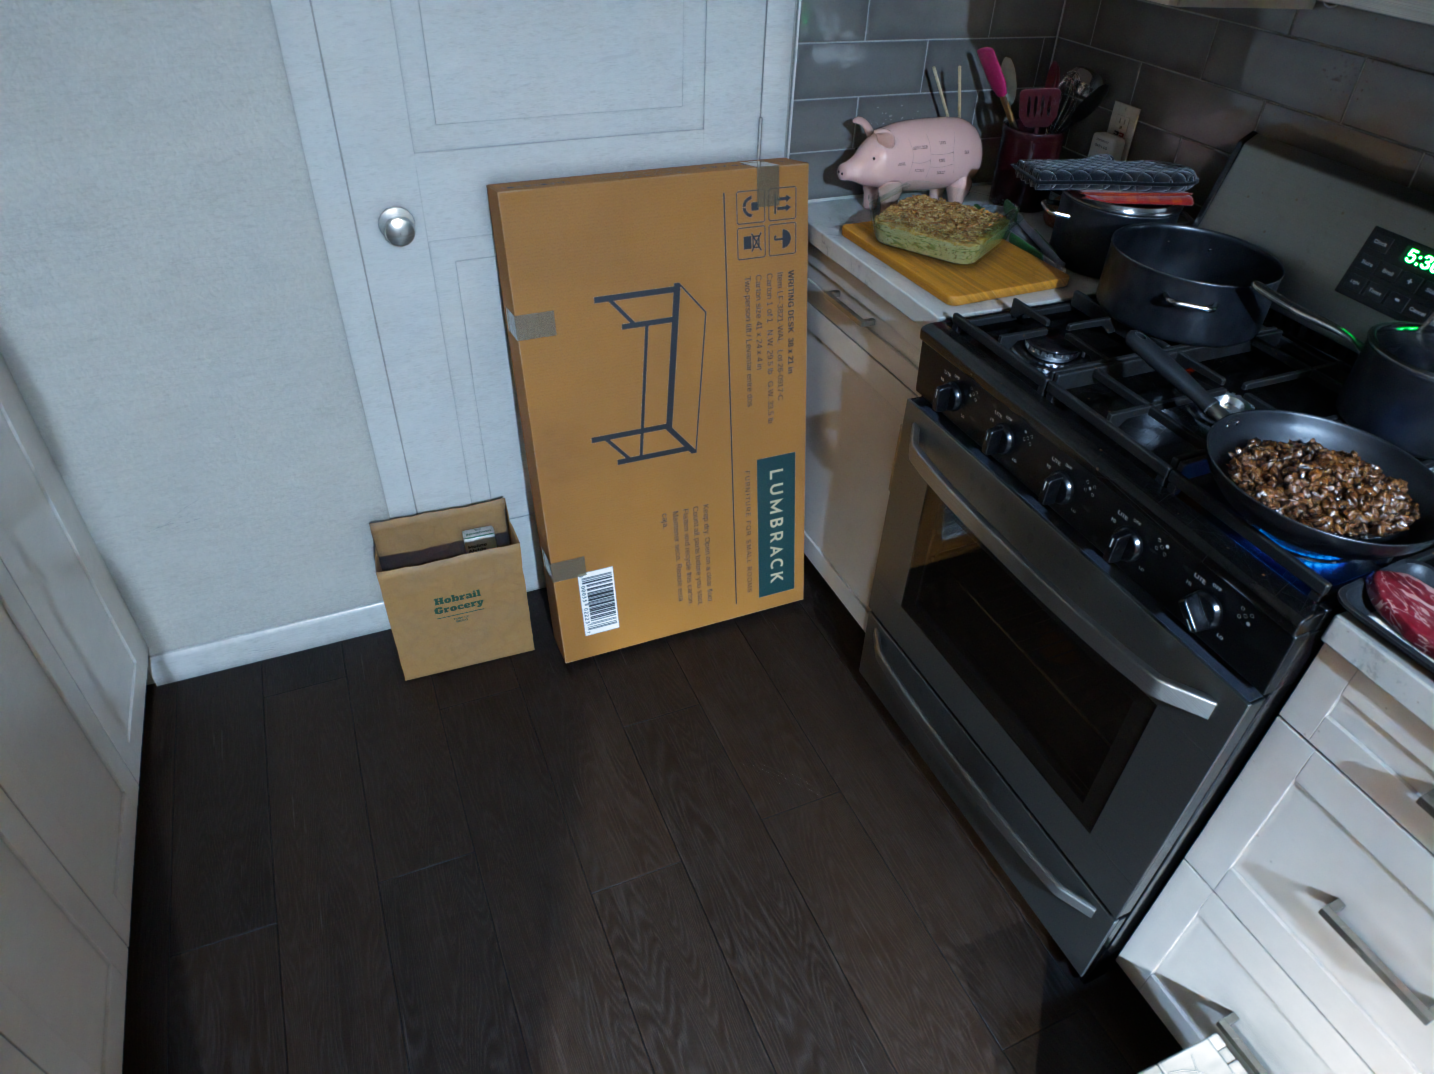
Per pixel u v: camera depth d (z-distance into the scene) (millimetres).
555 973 1529
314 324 1673
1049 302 1579
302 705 1962
